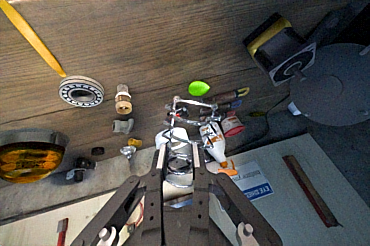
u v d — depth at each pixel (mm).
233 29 286
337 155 708
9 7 172
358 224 550
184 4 224
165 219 94
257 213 95
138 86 347
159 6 217
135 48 263
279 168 662
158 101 422
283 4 270
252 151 707
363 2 311
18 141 346
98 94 307
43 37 210
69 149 521
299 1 274
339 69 270
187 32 264
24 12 181
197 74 369
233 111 599
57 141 405
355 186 635
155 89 380
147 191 111
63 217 580
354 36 279
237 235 93
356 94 256
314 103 331
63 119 374
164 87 383
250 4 253
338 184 623
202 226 85
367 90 241
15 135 352
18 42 206
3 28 189
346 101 272
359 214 566
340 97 280
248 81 465
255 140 737
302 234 538
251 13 267
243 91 512
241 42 319
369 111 245
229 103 535
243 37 309
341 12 310
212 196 609
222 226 555
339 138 754
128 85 335
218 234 86
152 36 253
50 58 234
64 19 199
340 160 695
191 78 375
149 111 454
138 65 296
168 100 432
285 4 271
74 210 592
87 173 687
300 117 825
